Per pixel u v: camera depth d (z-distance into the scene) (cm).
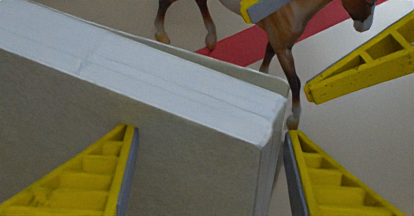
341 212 26.1
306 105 84.9
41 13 31.4
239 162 30.9
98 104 31.5
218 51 88.8
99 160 28.7
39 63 30.5
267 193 36.2
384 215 26.1
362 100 86.3
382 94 87.2
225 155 30.9
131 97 30.0
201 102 30.0
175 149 32.1
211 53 88.5
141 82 30.3
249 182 32.0
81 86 30.8
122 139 31.7
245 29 91.7
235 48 89.5
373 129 83.7
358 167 80.1
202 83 30.3
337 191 27.4
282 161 79.6
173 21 91.3
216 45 89.4
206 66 31.1
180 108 29.9
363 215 26.1
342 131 83.0
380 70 37.3
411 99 87.2
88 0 92.1
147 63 30.6
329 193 27.4
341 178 28.8
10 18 31.3
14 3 31.5
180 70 30.5
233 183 32.6
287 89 30.7
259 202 34.2
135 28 89.9
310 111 84.4
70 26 31.1
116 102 30.8
